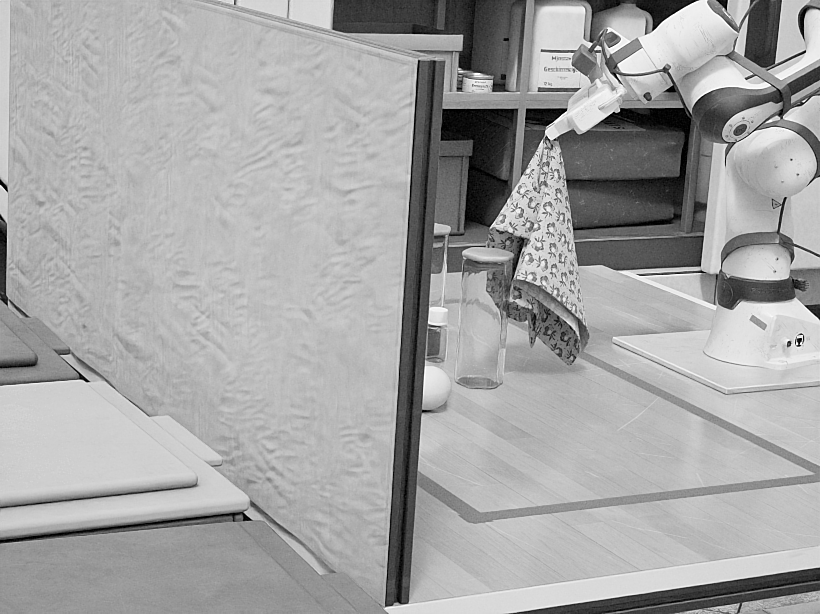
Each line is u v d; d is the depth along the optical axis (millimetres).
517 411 2774
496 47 5475
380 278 1977
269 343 2245
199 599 1756
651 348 3150
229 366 2362
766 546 2282
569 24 5218
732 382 2971
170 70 2491
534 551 2215
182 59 2445
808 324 3121
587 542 2256
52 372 2526
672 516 2366
